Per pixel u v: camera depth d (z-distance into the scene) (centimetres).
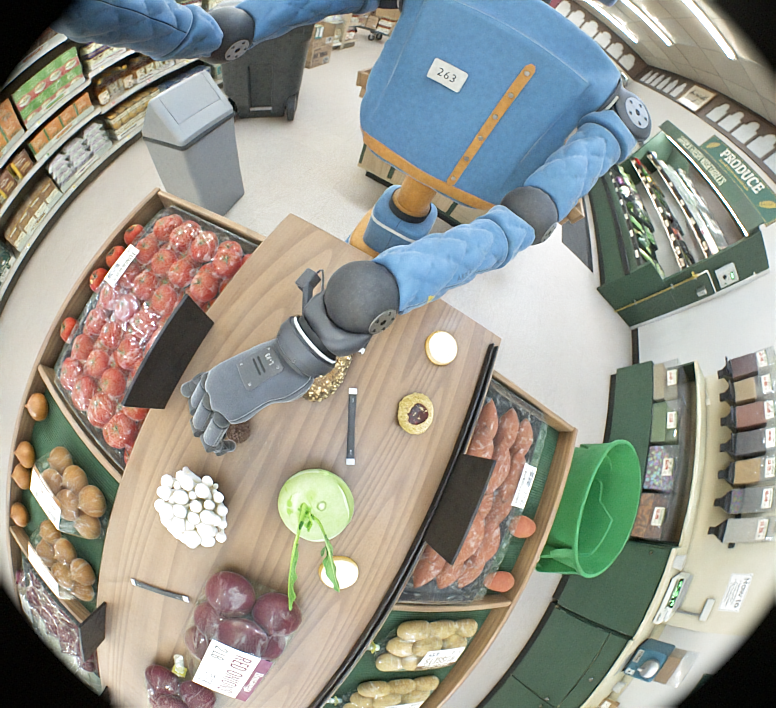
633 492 82.5
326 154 171.0
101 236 98.3
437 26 22.3
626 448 85.4
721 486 77.3
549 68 22.2
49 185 57.6
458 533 27.6
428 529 33.1
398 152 45.5
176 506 19.3
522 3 14.9
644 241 202.2
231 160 107.2
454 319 46.9
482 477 30.6
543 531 57.0
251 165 148.0
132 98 87.9
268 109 154.5
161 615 15.3
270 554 26.8
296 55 112.2
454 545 26.6
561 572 65.6
